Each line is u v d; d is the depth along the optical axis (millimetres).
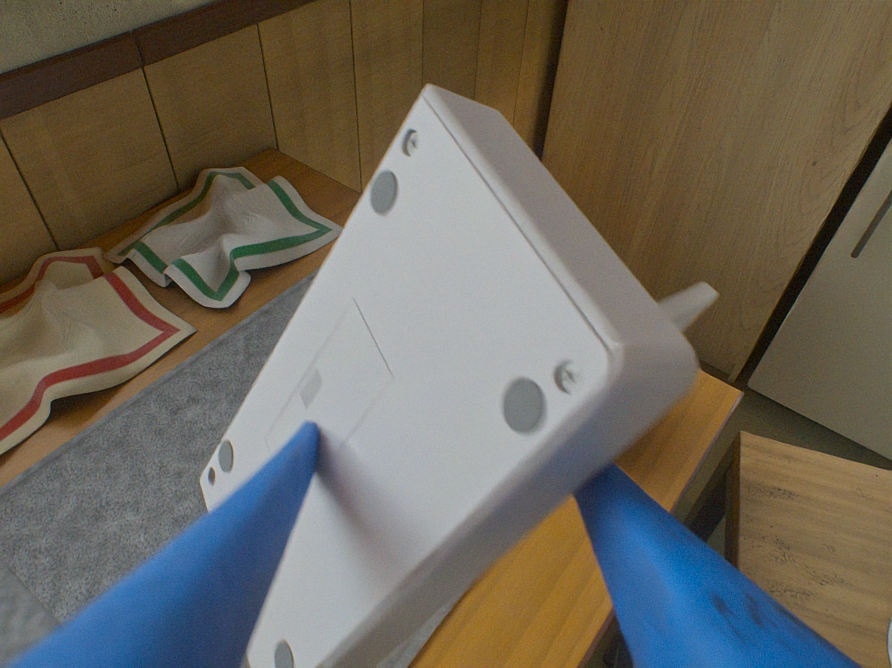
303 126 923
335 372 151
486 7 1137
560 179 1542
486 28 1166
